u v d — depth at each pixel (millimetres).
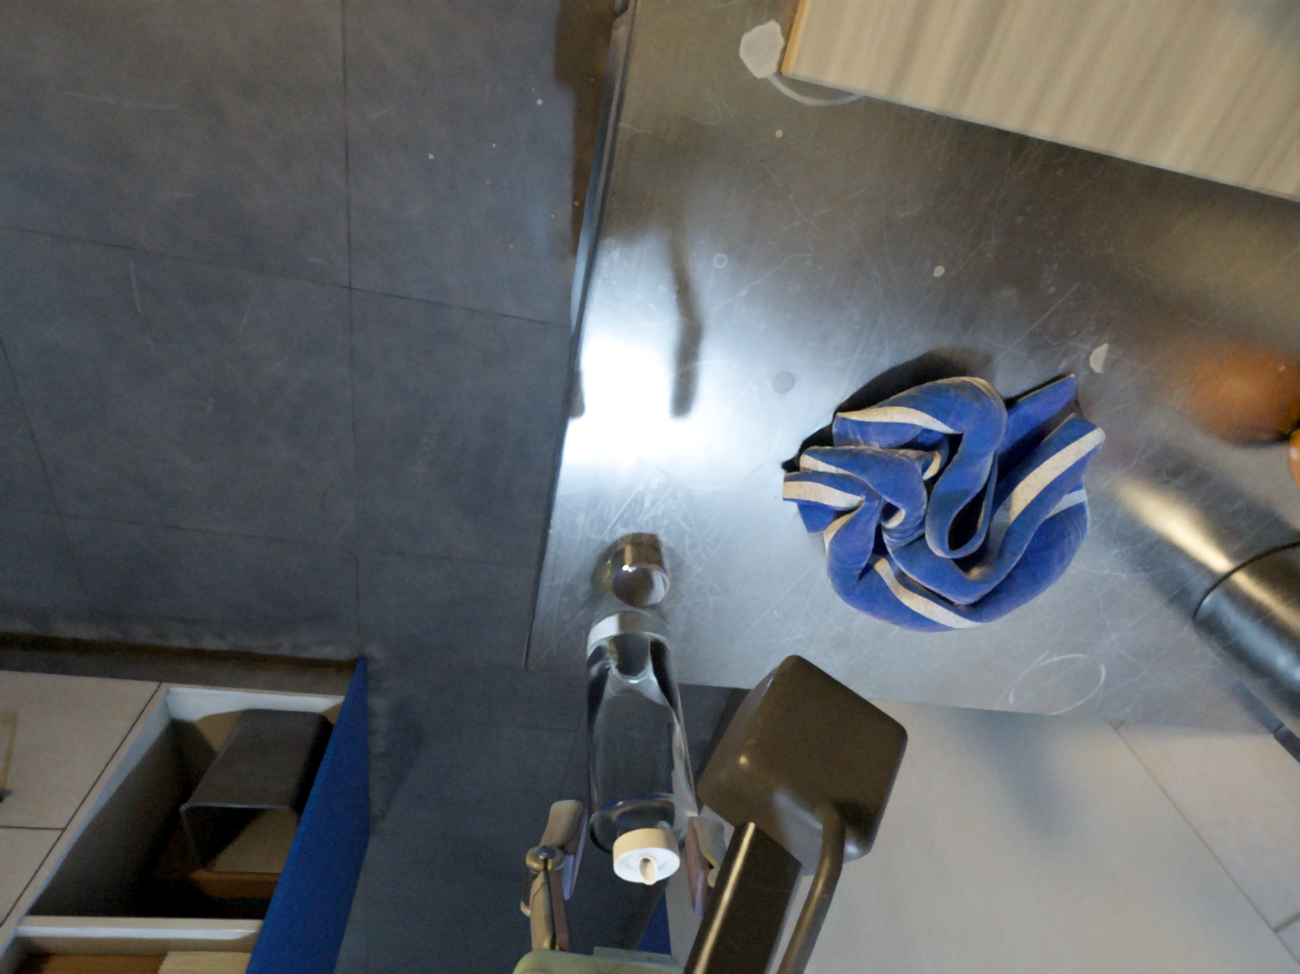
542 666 442
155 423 1285
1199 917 616
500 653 1711
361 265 1148
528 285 1188
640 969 146
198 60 970
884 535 366
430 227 1122
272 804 1365
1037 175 289
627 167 276
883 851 1100
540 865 198
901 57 249
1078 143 271
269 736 1501
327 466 1366
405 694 1772
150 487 1363
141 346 1199
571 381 330
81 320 1166
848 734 104
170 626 1578
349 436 1331
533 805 2108
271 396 1271
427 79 1004
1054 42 250
